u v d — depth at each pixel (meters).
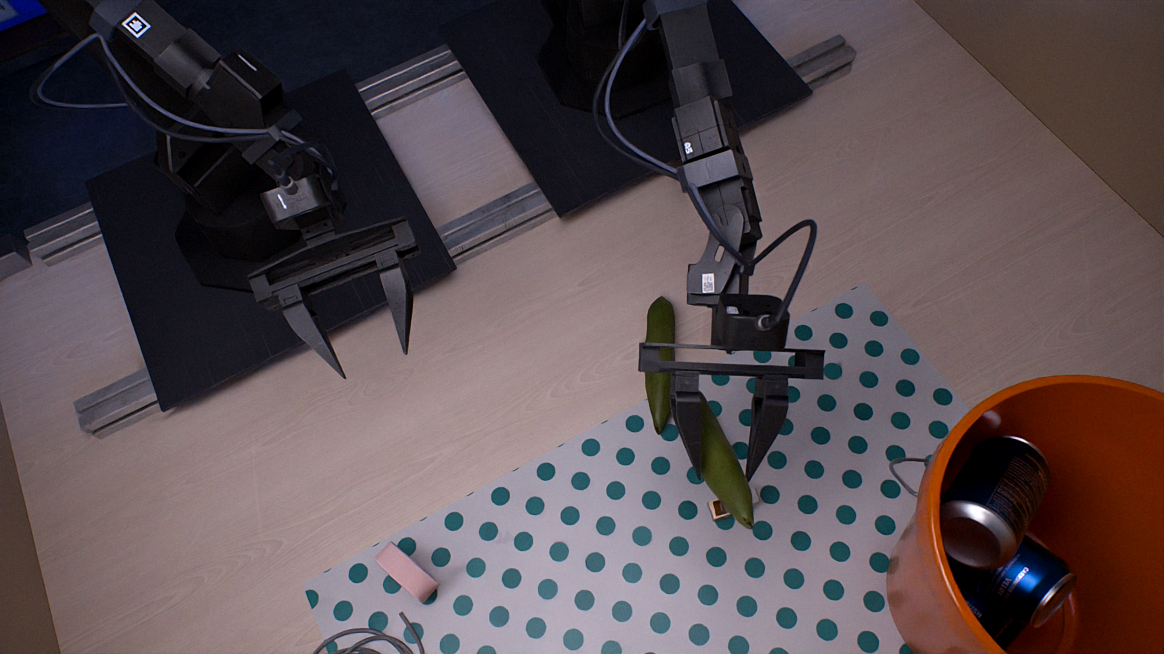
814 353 0.690
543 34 1.188
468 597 0.902
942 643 0.715
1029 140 1.106
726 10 1.182
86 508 0.981
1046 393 0.682
